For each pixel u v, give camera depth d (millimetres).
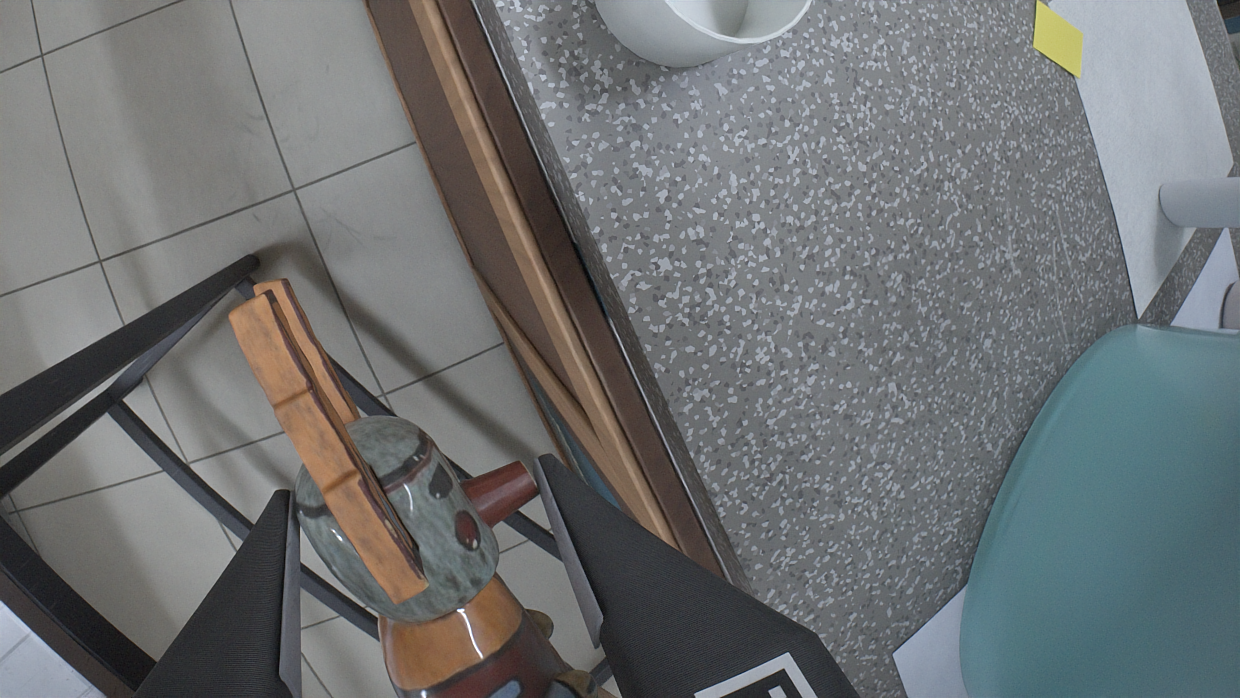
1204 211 256
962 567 201
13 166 898
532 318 376
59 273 874
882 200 240
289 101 1054
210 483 837
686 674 67
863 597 189
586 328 232
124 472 803
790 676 63
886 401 217
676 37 197
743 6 244
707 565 211
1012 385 231
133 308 893
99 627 189
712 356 208
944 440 217
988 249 247
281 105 1049
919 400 220
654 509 215
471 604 94
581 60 227
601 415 224
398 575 78
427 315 1010
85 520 754
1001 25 282
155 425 844
